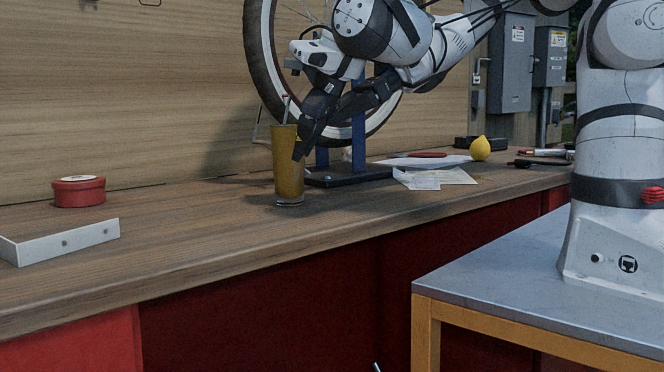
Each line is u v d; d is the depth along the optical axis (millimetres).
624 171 689
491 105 3870
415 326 740
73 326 591
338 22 759
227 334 1405
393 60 824
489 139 1777
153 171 1234
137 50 1177
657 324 593
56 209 999
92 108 1129
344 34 755
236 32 1334
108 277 625
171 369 1309
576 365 1536
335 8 768
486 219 1435
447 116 1948
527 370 1403
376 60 825
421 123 1855
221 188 1185
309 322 1594
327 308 1637
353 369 1749
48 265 673
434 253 1584
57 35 1069
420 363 744
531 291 692
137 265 667
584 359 595
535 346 631
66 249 721
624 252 681
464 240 1498
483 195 1090
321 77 914
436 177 1268
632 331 577
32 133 1061
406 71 1005
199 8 1261
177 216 925
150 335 1261
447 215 1016
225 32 1314
